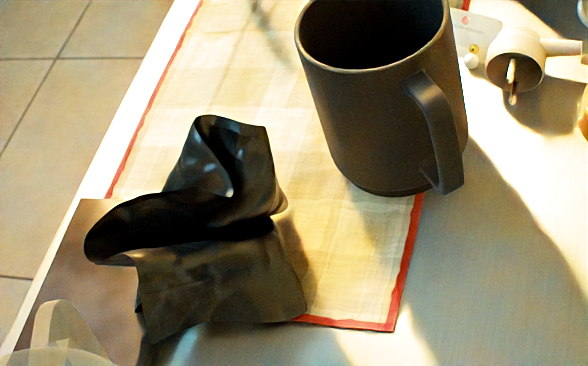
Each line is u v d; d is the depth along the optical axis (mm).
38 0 2388
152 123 669
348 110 516
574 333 486
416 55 489
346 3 555
